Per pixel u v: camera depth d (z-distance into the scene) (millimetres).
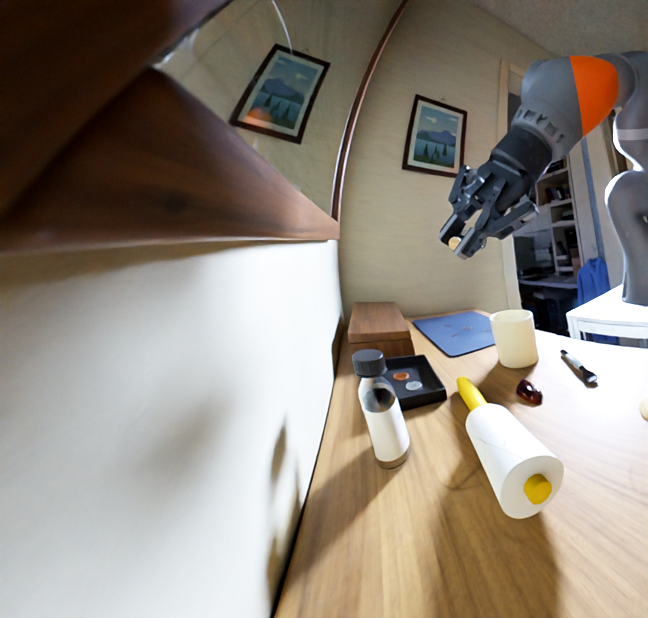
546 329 2110
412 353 226
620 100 512
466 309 584
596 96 338
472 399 136
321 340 97
